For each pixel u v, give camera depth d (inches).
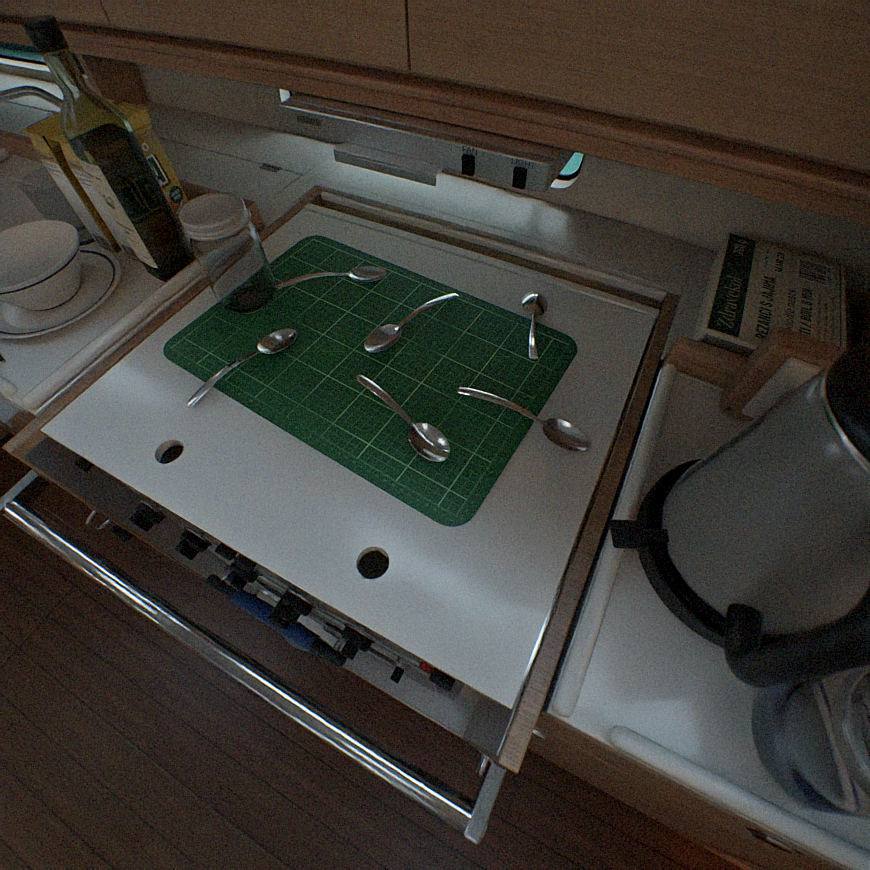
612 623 14.92
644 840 38.08
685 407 19.85
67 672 45.62
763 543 11.39
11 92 23.01
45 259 24.33
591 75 16.97
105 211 23.30
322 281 24.63
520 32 16.96
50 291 22.04
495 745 14.58
